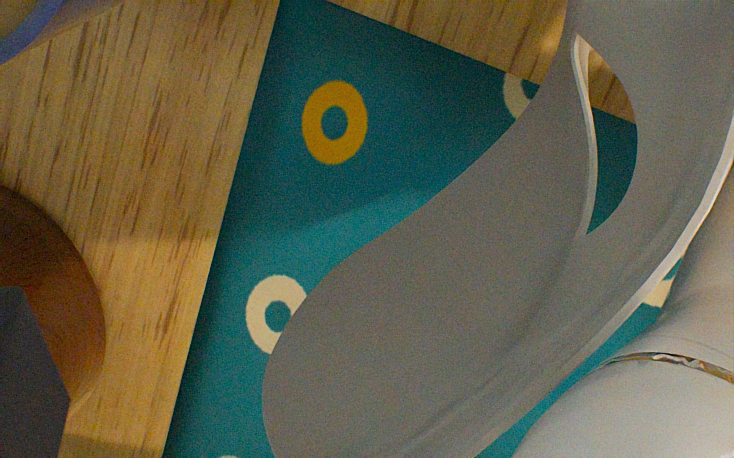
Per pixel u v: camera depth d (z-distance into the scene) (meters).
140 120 0.375
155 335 0.399
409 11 0.338
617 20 0.257
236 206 0.374
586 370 0.356
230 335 0.390
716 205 0.265
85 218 0.393
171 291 0.392
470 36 0.335
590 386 0.179
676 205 0.232
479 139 0.344
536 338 0.259
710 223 0.256
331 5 0.344
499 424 0.204
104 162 0.384
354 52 0.347
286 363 0.327
